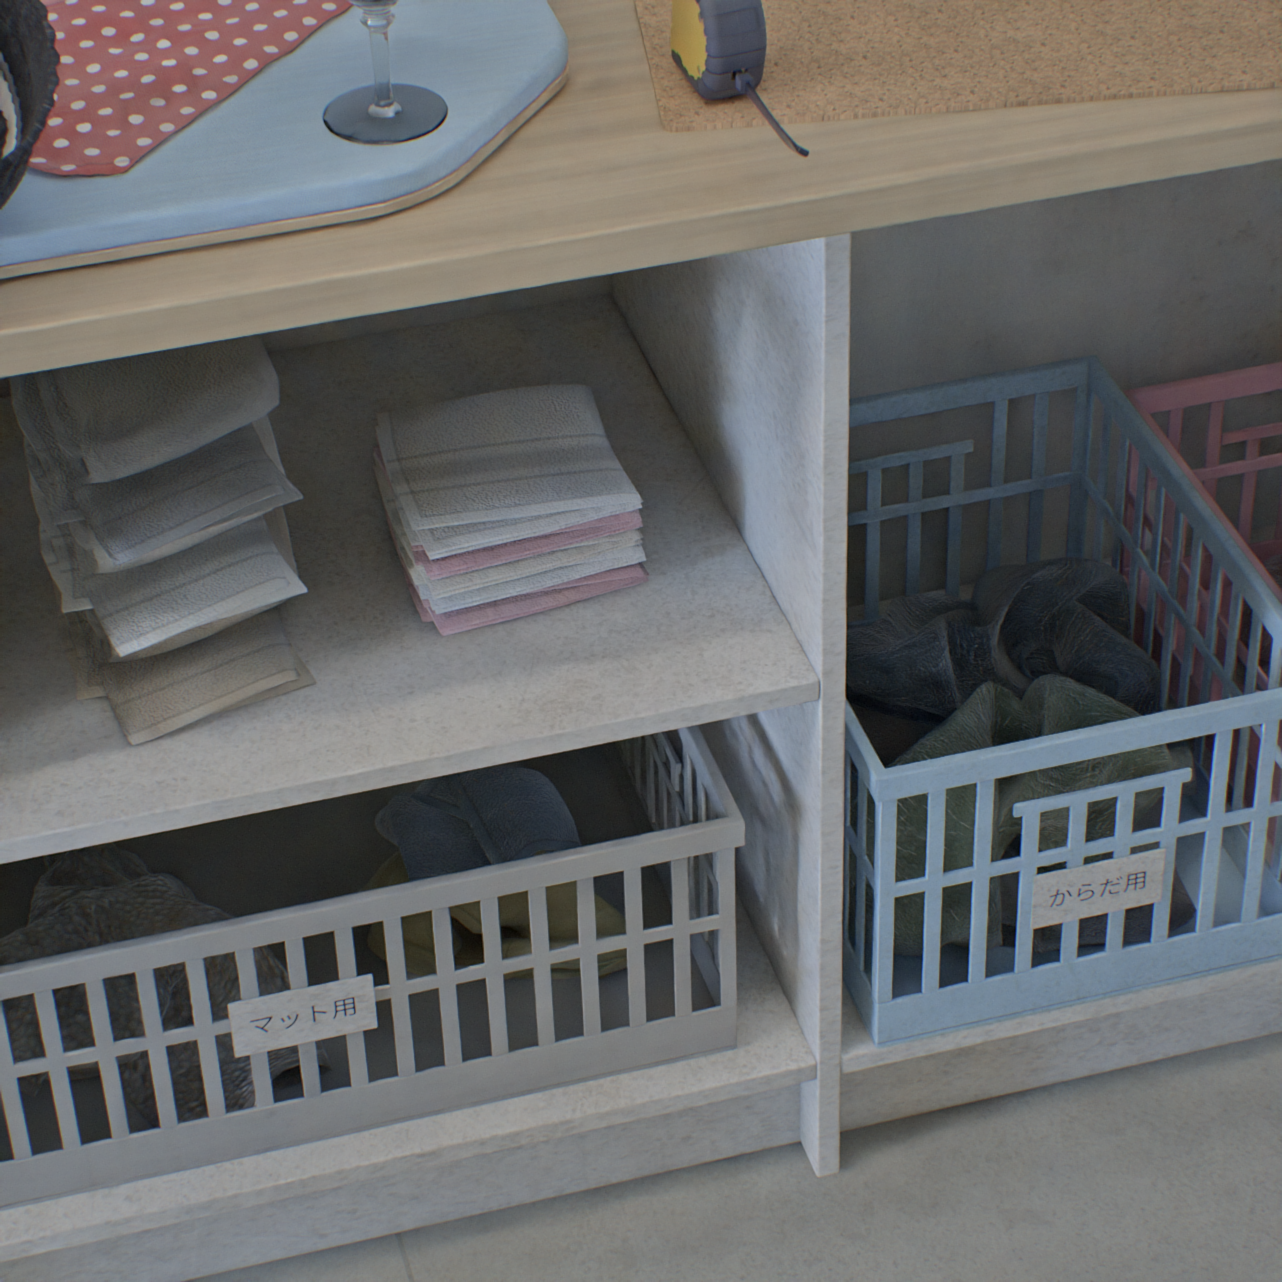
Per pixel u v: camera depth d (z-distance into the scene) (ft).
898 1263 7.756
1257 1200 7.880
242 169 6.148
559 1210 7.925
